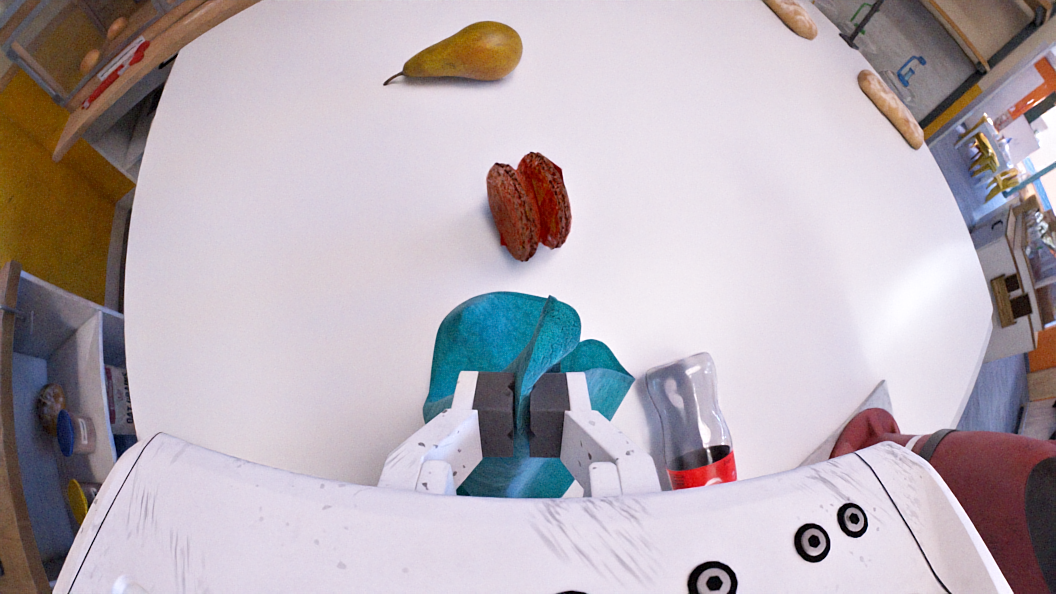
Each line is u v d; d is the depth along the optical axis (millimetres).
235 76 389
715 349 327
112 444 541
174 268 311
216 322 301
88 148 728
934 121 729
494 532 51
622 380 272
